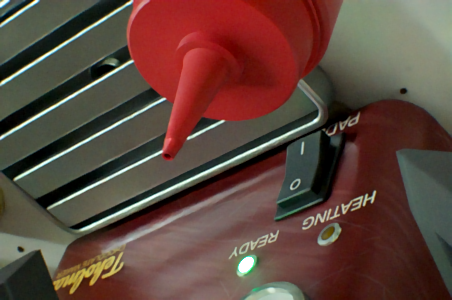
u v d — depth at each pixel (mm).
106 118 597
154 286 558
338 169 513
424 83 531
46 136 594
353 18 516
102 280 601
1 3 538
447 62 519
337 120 542
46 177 616
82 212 628
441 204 164
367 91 543
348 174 505
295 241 498
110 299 581
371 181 495
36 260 195
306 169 518
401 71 529
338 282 462
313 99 527
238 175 574
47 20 538
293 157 529
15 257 706
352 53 530
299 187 512
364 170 501
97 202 619
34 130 593
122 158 615
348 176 504
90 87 561
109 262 608
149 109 561
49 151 626
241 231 536
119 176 600
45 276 197
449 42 511
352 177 502
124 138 579
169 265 562
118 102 563
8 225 686
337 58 534
